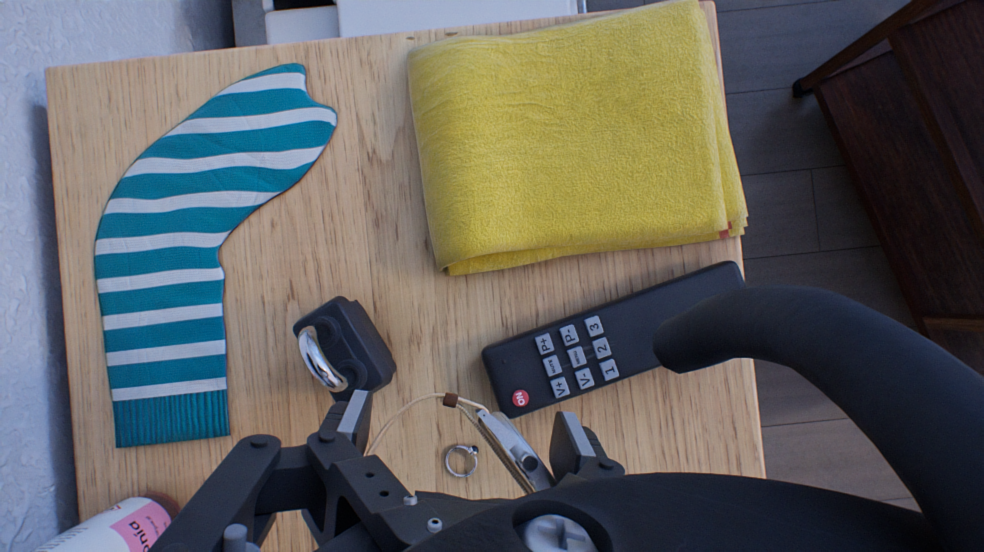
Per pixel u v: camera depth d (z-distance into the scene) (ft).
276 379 1.179
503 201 1.105
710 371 1.173
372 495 0.439
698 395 1.172
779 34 4.235
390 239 1.185
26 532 1.126
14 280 1.156
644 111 1.133
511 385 1.110
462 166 1.092
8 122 1.180
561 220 1.126
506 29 1.195
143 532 1.039
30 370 1.174
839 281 4.183
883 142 3.840
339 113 1.193
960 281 3.811
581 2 2.480
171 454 1.177
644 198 1.127
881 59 3.855
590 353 1.108
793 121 4.217
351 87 1.194
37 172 1.244
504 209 1.104
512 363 1.110
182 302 1.169
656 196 1.127
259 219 1.188
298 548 1.170
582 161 1.136
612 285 1.180
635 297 1.112
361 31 1.696
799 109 4.219
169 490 1.175
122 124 1.195
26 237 1.197
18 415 1.134
